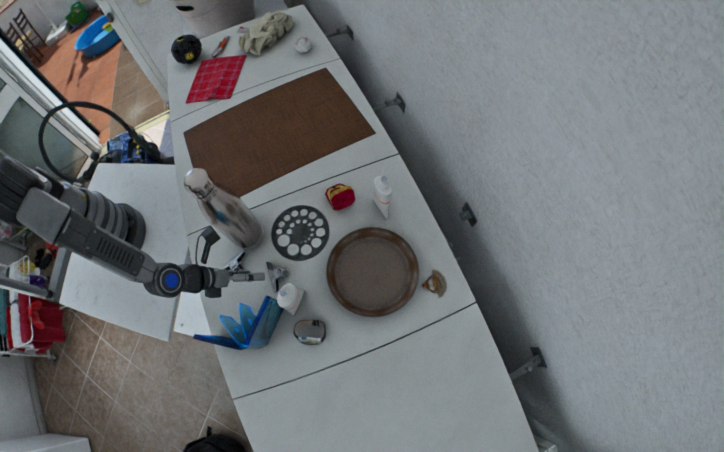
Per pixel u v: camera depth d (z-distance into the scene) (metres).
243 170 0.819
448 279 0.705
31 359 1.560
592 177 0.378
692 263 0.240
